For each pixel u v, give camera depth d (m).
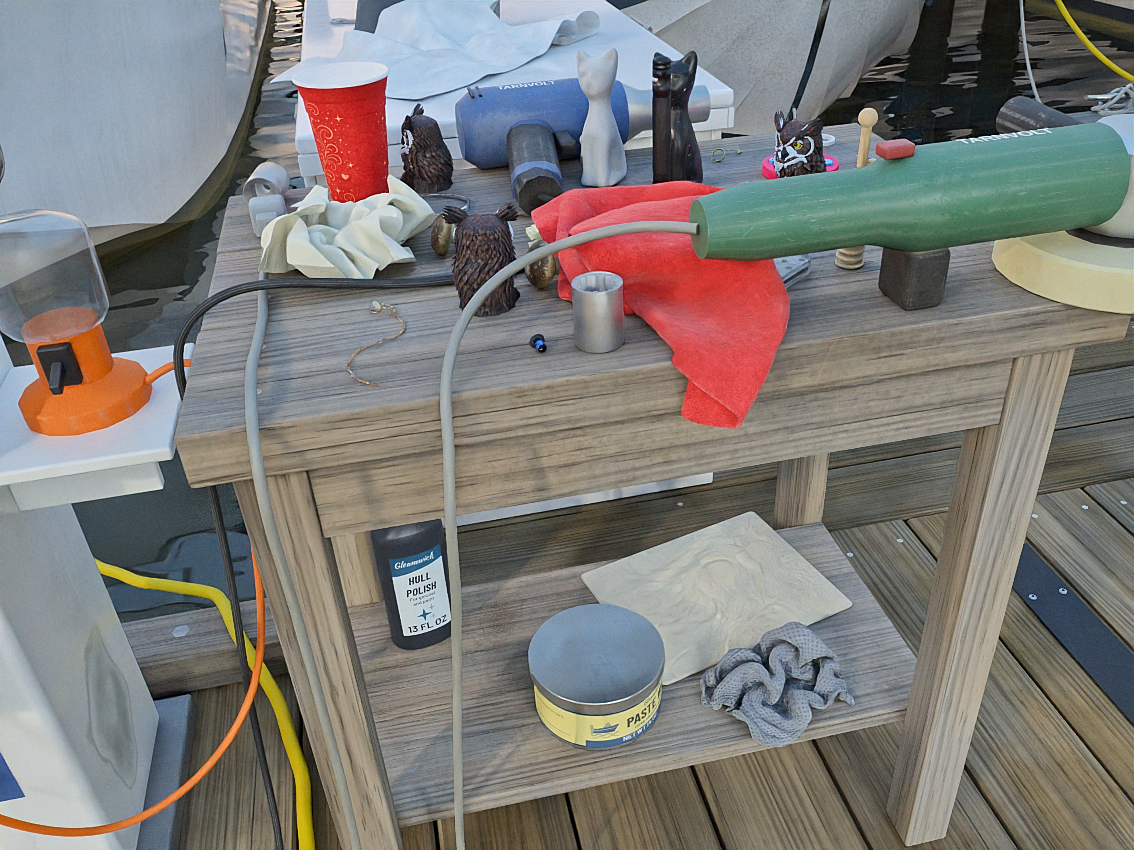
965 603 0.813
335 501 0.633
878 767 1.082
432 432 0.594
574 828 1.075
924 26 5.110
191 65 3.182
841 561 1.128
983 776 1.066
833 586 1.088
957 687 0.873
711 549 1.149
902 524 1.426
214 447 0.568
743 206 0.577
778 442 0.684
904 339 0.631
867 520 1.439
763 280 0.634
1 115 2.378
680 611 1.066
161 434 0.766
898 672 0.986
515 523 1.484
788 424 0.678
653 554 1.148
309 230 0.730
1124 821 1.012
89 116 2.694
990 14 5.191
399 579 0.987
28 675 0.818
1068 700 1.147
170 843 1.016
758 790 1.066
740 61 3.117
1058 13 5.428
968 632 0.835
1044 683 1.170
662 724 0.946
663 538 1.429
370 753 0.760
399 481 0.635
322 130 0.810
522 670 1.013
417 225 0.760
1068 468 1.520
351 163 0.823
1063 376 0.702
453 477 0.578
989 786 1.055
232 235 0.817
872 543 1.395
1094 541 1.376
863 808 1.041
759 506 1.480
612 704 0.886
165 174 3.091
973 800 1.042
